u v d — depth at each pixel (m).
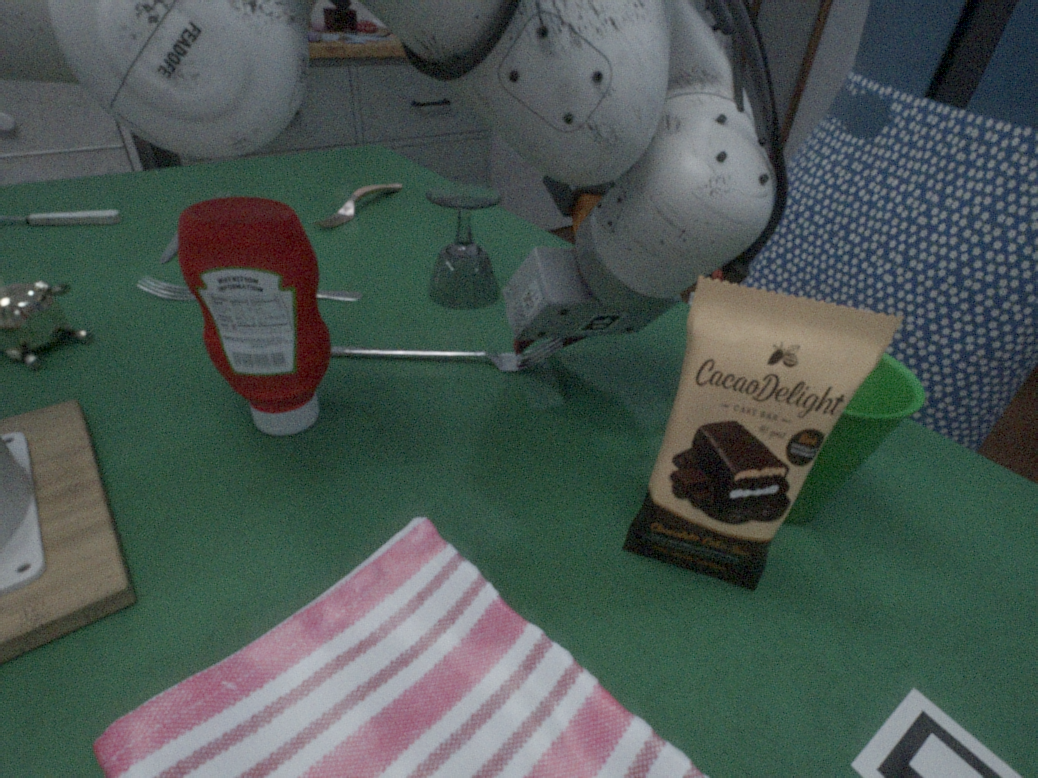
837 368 0.227
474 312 0.557
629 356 0.511
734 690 0.275
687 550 0.313
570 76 0.221
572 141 0.241
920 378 0.609
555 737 0.239
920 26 0.532
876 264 0.596
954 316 0.570
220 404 0.421
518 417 0.431
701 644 0.293
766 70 0.260
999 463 1.589
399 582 0.286
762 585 0.324
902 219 0.572
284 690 0.249
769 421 0.246
